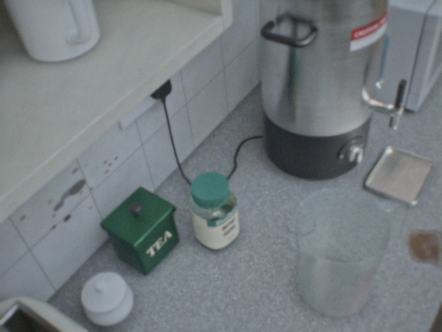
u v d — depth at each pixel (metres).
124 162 0.992
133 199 0.954
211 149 1.196
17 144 0.394
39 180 0.378
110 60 0.467
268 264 0.958
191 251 0.995
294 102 0.952
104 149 0.927
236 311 0.896
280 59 0.906
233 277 0.945
